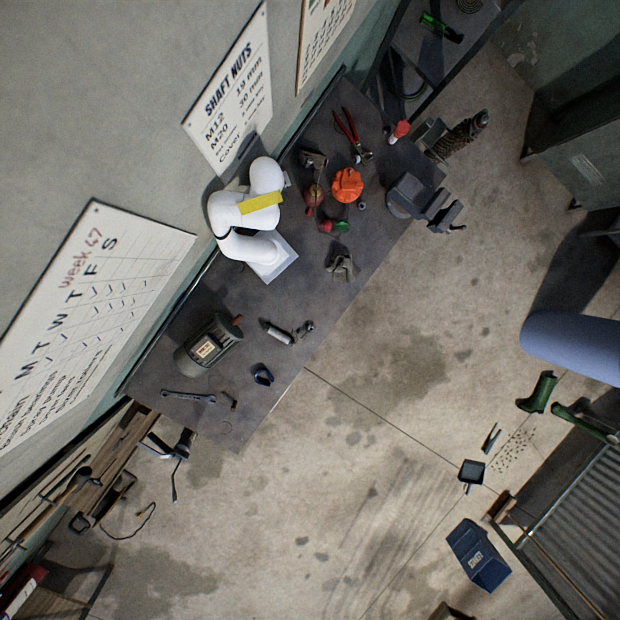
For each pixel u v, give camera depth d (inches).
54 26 8.02
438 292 86.05
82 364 24.15
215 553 92.72
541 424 100.19
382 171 43.26
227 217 24.39
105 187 13.78
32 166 9.99
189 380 45.33
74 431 36.44
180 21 11.58
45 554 81.20
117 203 15.34
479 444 98.32
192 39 12.73
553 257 88.86
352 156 42.31
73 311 17.65
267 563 96.05
